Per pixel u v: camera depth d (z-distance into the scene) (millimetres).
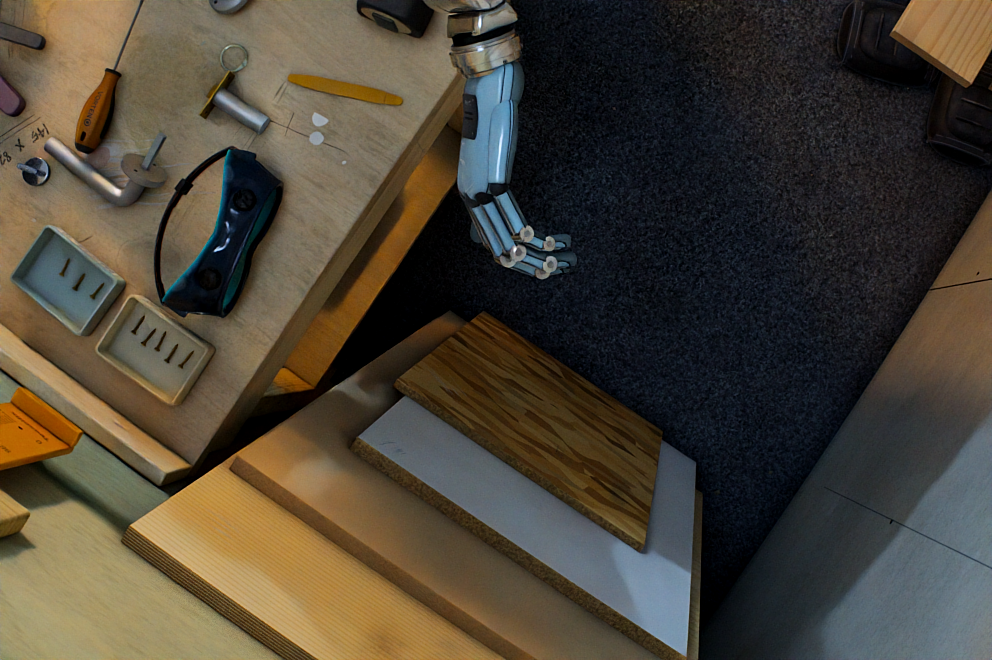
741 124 2171
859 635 1416
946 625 1199
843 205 2158
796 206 2162
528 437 1679
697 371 2163
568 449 1737
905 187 2153
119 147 1307
